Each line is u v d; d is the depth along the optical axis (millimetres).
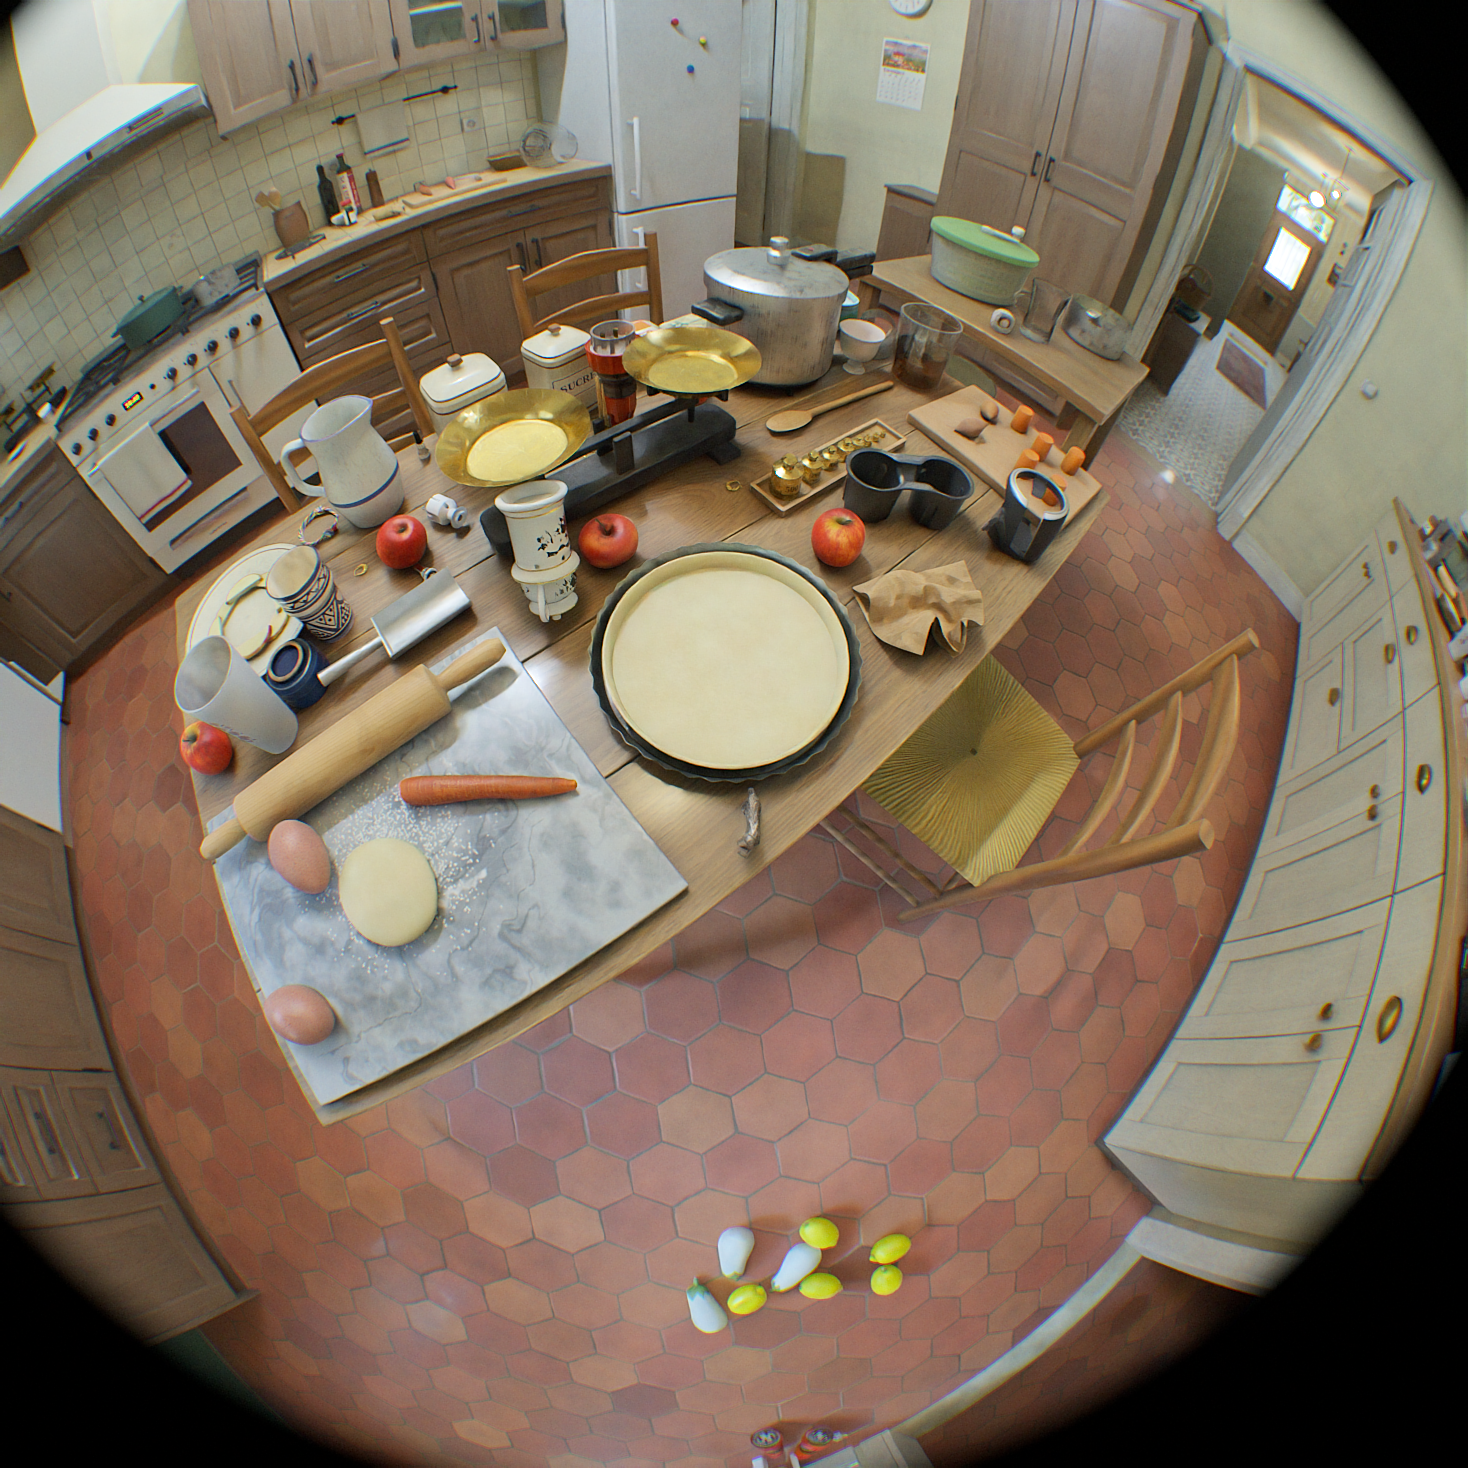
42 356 906
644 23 1086
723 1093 857
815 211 2810
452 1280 513
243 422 743
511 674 548
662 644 577
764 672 557
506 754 501
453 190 1405
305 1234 505
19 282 641
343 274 1325
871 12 1479
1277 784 982
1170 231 1235
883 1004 949
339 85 930
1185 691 554
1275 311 3563
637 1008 972
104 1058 561
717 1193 712
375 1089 324
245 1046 805
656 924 431
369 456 614
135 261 1016
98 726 1273
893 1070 857
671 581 622
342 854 437
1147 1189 444
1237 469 1777
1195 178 956
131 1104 547
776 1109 829
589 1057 906
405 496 727
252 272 1247
